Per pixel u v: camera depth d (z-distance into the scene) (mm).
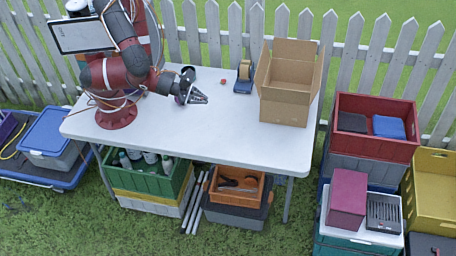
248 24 2009
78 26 1489
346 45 1896
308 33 1898
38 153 2195
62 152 2206
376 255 1852
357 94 2005
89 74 1550
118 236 2228
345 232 1869
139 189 2155
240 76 1939
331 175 2102
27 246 2223
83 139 1839
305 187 2403
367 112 2077
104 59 1571
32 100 2982
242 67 1909
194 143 1751
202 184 2435
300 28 1888
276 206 2323
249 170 2163
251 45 2034
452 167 2263
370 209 1942
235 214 2094
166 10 1997
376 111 2057
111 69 1544
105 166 2047
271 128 1789
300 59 1868
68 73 2556
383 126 1979
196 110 1890
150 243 2191
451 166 2258
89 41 1544
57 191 2449
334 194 1819
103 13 1324
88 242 2228
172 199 2134
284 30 1918
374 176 2023
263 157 1680
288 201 2043
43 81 2681
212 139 1762
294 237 2184
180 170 2140
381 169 1969
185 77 1414
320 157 2502
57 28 1485
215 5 1906
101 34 1526
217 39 2058
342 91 2026
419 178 2325
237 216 2122
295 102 1664
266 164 1654
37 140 2267
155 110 1904
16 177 2353
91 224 2305
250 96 1938
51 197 2444
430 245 1914
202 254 2147
